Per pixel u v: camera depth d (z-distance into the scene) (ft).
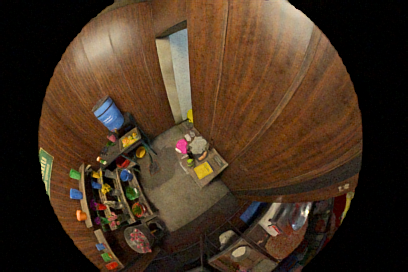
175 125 7.871
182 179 5.506
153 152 5.923
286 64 0.475
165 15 0.774
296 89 0.549
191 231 3.676
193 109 3.323
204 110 2.730
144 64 2.828
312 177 0.652
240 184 3.405
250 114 1.458
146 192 4.836
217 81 1.598
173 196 4.884
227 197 4.882
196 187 5.258
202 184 2.876
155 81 3.970
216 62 1.300
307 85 0.394
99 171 2.662
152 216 3.995
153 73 3.530
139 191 4.022
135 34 1.300
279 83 0.719
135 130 4.746
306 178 0.779
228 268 0.866
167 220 3.983
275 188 1.615
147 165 5.859
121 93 3.041
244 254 1.181
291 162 1.055
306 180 0.780
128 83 2.977
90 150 2.733
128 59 2.085
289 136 0.955
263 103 1.115
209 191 5.127
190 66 1.919
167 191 5.028
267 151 1.506
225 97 1.732
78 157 1.582
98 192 2.080
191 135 3.764
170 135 7.298
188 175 5.660
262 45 0.531
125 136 4.418
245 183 2.978
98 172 2.617
